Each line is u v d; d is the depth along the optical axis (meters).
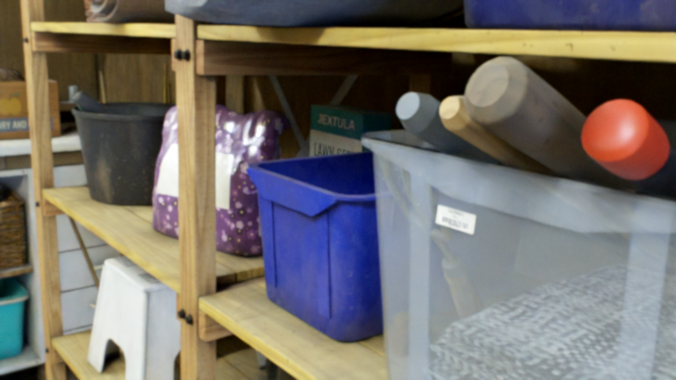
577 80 1.036
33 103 1.456
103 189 1.379
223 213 1.079
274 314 0.870
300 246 0.816
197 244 0.901
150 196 1.388
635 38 0.398
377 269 0.781
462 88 1.219
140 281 1.301
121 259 1.422
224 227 1.084
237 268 1.037
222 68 0.848
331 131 1.231
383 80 1.382
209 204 0.901
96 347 1.440
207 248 0.913
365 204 0.738
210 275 0.926
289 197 0.796
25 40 1.425
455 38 0.506
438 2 0.663
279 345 0.783
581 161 0.429
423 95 0.492
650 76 0.946
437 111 0.491
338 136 1.214
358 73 1.000
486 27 0.518
